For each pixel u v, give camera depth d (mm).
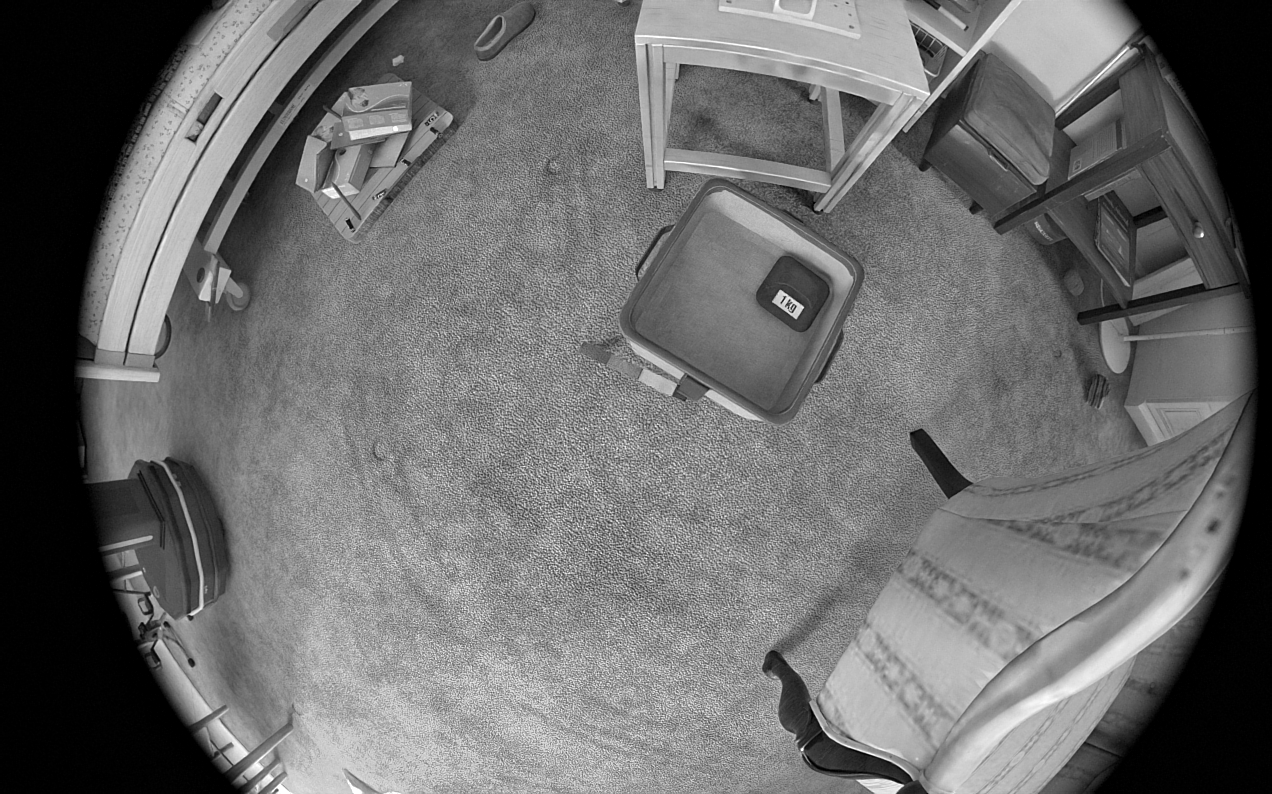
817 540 859
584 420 871
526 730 826
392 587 846
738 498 864
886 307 887
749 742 827
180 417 863
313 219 898
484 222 895
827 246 587
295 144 915
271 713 800
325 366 875
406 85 746
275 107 819
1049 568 327
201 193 511
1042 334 887
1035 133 603
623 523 860
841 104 917
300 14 457
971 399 876
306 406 869
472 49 927
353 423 868
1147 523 220
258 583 836
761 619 848
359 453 864
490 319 882
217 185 546
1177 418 670
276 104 819
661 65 485
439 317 882
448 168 903
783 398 635
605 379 876
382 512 857
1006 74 612
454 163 904
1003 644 326
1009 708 262
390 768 803
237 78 431
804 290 618
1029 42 587
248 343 878
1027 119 605
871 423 873
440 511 859
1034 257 899
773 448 869
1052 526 371
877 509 862
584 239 892
